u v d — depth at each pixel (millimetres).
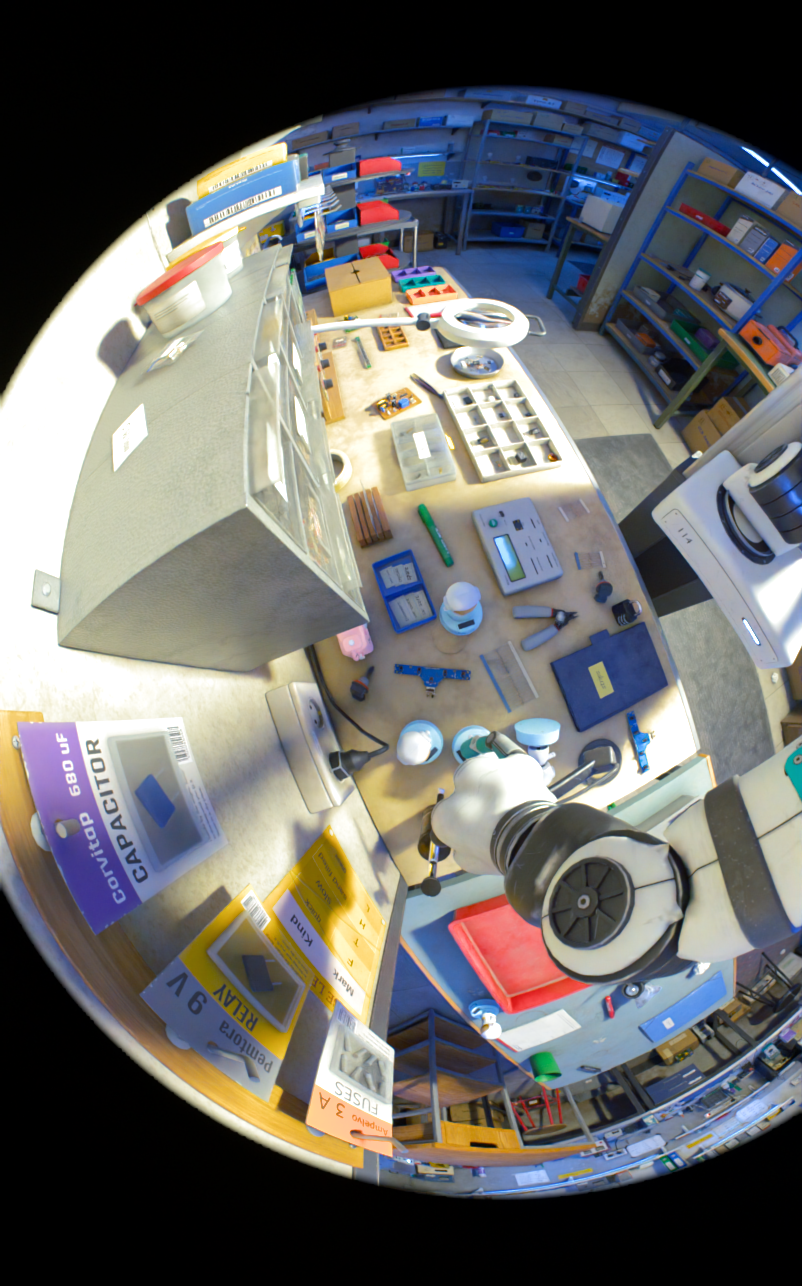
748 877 72
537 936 564
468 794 227
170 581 111
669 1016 553
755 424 375
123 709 124
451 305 352
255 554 136
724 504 416
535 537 599
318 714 405
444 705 570
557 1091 927
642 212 695
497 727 579
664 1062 1023
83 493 82
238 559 131
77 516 80
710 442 1592
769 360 869
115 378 87
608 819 151
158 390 98
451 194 1060
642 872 101
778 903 59
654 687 617
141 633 129
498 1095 931
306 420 269
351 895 320
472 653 589
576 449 684
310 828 320
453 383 664
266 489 168
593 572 645
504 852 176
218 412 104
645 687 614
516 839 175
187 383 102
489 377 682
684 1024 550
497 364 688
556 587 629
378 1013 194
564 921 106
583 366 1744
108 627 101
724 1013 1146
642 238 922
